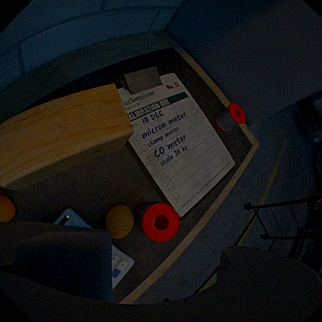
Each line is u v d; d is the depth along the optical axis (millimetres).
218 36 398
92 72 326
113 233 239
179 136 374
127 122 236
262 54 350
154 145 342
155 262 285
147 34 438
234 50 398
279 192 2027
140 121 342
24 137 165
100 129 216
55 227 52
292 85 344
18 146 160
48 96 271
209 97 463
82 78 313
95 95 221
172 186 336
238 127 485
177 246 314
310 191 2661
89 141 206
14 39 142
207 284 1245
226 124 423
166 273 1137
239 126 489
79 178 269
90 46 342
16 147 158
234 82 467
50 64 285
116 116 230
